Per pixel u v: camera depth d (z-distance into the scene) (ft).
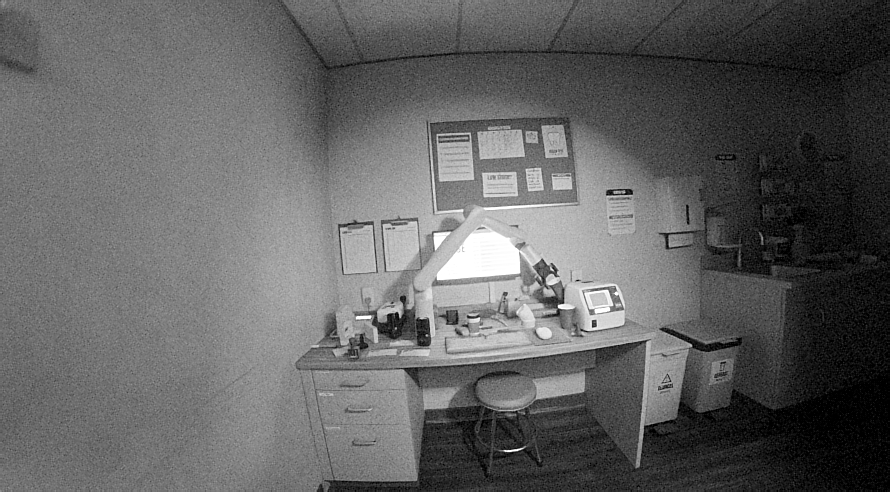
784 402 3.651
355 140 5.322
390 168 5.337
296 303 3.774
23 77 0.948
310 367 3.507
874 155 4.650
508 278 5.394
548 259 5.370
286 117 3.726
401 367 3.489
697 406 4.224
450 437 4.973
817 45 4.161
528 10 4.012
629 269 5.357
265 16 3.087
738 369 4.384
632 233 5.327
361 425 3.628
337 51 4.749
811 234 5.260
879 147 4.536
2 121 0.885
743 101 5.161
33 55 0.952
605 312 3.734
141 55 1.572
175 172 1.915
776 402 3.652
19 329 0.926
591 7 3.886
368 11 3.848
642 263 5.349
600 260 5.358
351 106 5.294
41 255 1.043
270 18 3.202
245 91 2.791
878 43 3.806
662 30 4.308
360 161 5.338
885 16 3.151
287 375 3.295
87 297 1.246
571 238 5.348
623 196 5.293
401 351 3.810
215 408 2.077
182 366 1.832
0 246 0.884
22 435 0.865
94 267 1.299
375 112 5.295
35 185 1.025
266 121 3.228
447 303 5.427
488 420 5.398
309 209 4.428
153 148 1.715
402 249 5.347
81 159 1.241
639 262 5.349
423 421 5.120
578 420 4.993
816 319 3.584
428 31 4.470
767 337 3.858
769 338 3.822
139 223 1.604
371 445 3.640
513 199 5.287
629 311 5.393
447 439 4.921
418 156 5.321
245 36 2.729
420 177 5.337
